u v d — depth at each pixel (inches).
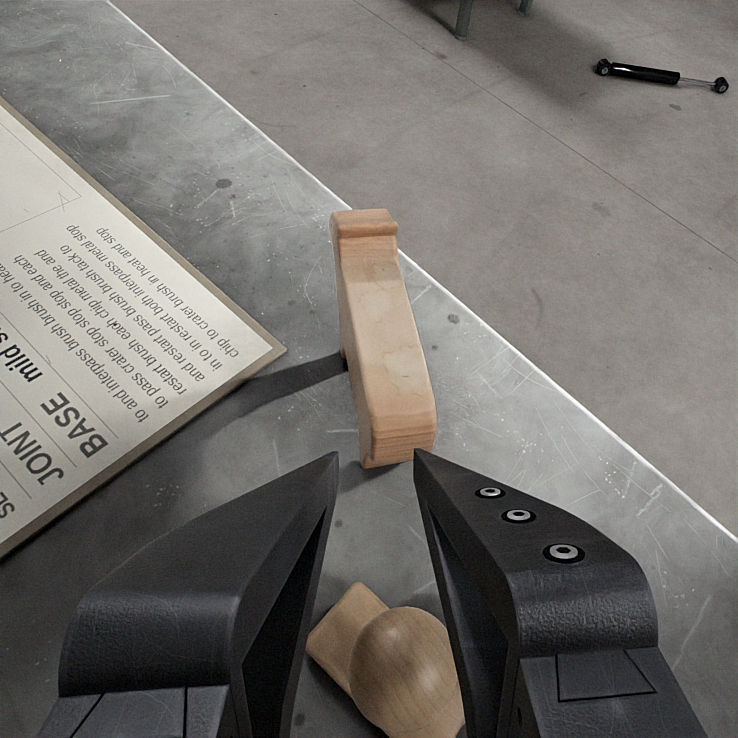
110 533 8.36
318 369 10.55
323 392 10.29
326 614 7.72
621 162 67.82
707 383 50.34
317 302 11.43
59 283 10.56
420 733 7.05
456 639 4.03
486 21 82.71
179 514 8.67
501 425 10.51
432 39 77.08
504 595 2.82
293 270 11.80
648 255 58.92
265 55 68.18
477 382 10.97
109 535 8.34
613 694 2.50
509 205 59.79
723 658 8.80
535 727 2.39
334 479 5.28
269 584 3.07
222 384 9.94
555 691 2.50
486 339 11.61
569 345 50.18
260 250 11.97
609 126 71.96
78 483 8.59
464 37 78.36
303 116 62.61
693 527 9.98
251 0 74.98
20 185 11.75
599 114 73.21
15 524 8.13
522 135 67.59
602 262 57.13
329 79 67.54
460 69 73.83
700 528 9.99
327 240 12.45
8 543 7.98
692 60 86.68
